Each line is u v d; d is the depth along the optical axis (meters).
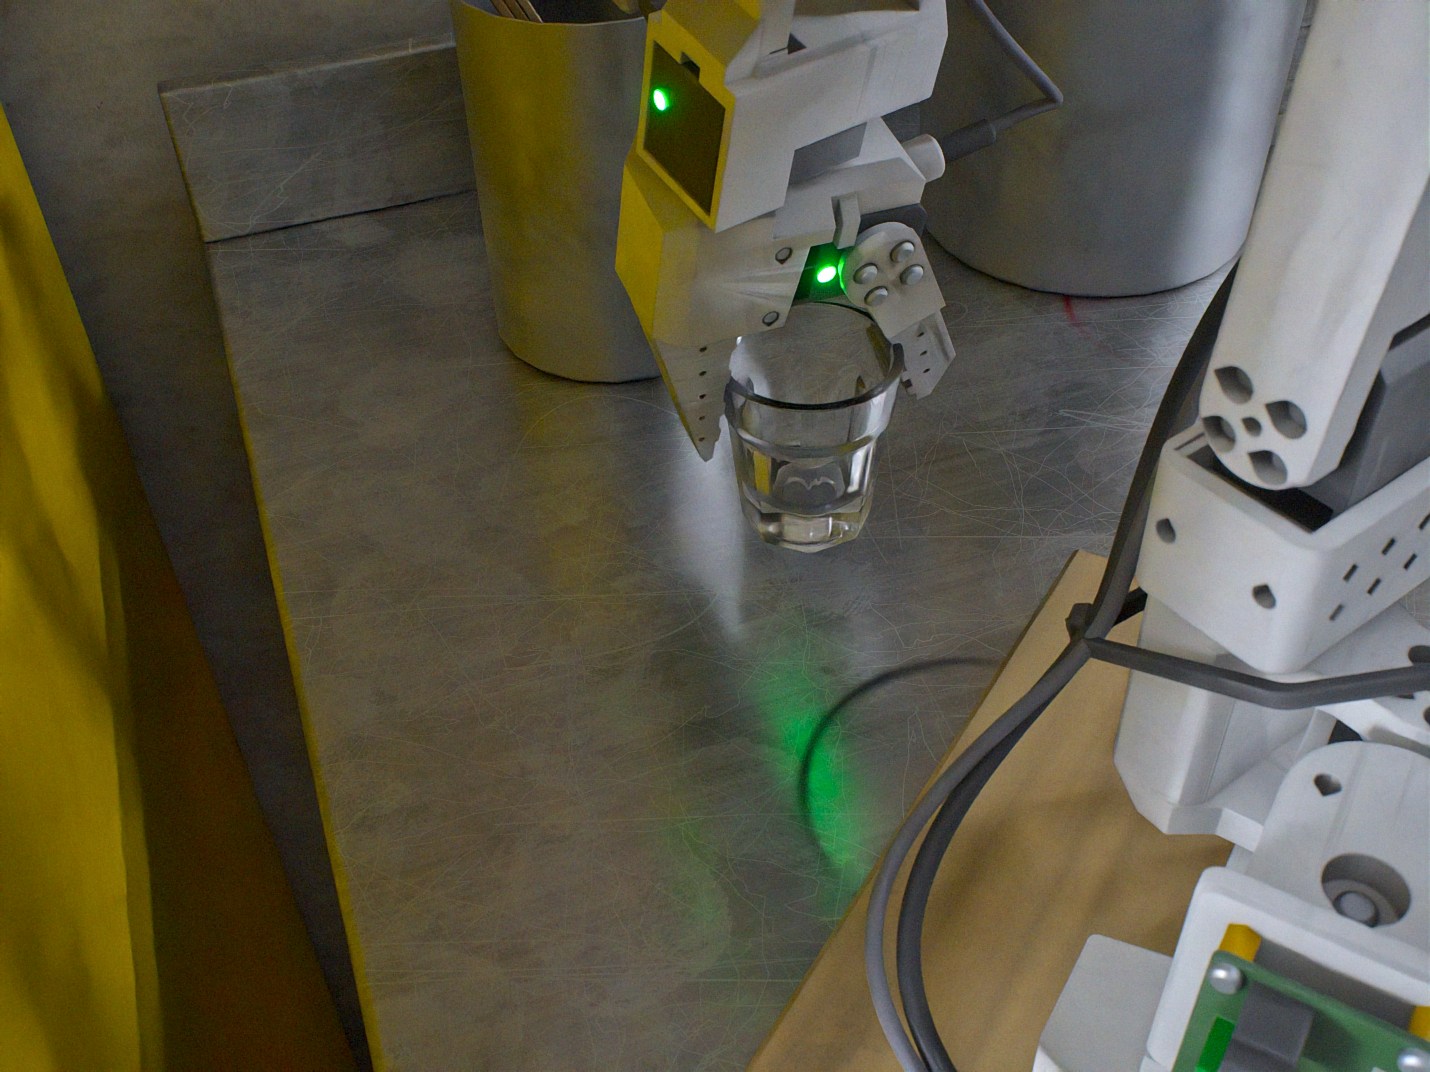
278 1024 0.598
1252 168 0.502
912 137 0.605
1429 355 0.226
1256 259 0.216
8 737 0.294
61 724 0.345
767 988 0.321
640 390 0.482
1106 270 0.506
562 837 0.352
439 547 0.429
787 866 0.344
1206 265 0.516
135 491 0.591
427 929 0.334
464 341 0.506
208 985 0.454
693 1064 0.308
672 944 0.329
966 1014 0.296
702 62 0.298
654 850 0.348
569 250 0.452
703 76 0.300
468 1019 0.317
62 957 0.291
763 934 0.331
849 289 0.356
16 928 0.265
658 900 0.338
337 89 0.538
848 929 0.311
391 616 0.408
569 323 0.470
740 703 0.381
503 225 0.460
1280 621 0.242
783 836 0.350
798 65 0.302
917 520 0.432
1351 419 0.222
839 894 0.338
